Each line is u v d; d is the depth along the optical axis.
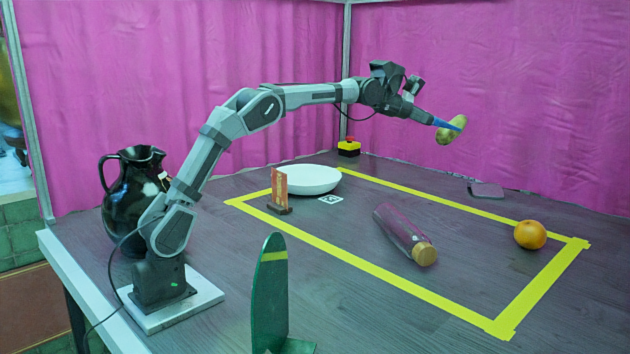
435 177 1.478
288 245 0.973
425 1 1.460
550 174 1.276
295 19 1.537
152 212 0.730
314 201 1.242
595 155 1.182
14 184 1.284
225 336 0.671
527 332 0.689
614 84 1.113
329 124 1.801
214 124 0.715
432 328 0.696
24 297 1.296
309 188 1.233
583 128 1.195
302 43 1.592
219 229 1.050
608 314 0.736
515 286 0.820
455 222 1.110
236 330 0.686
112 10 1.104
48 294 1.344
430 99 1.521
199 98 1.338
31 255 1.293
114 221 0.850
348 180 1.434
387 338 0.672
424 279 0.841
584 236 1.037
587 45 1.140
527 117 1.295
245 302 0.759
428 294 0.790
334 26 1.681
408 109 0.984
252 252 0.939
